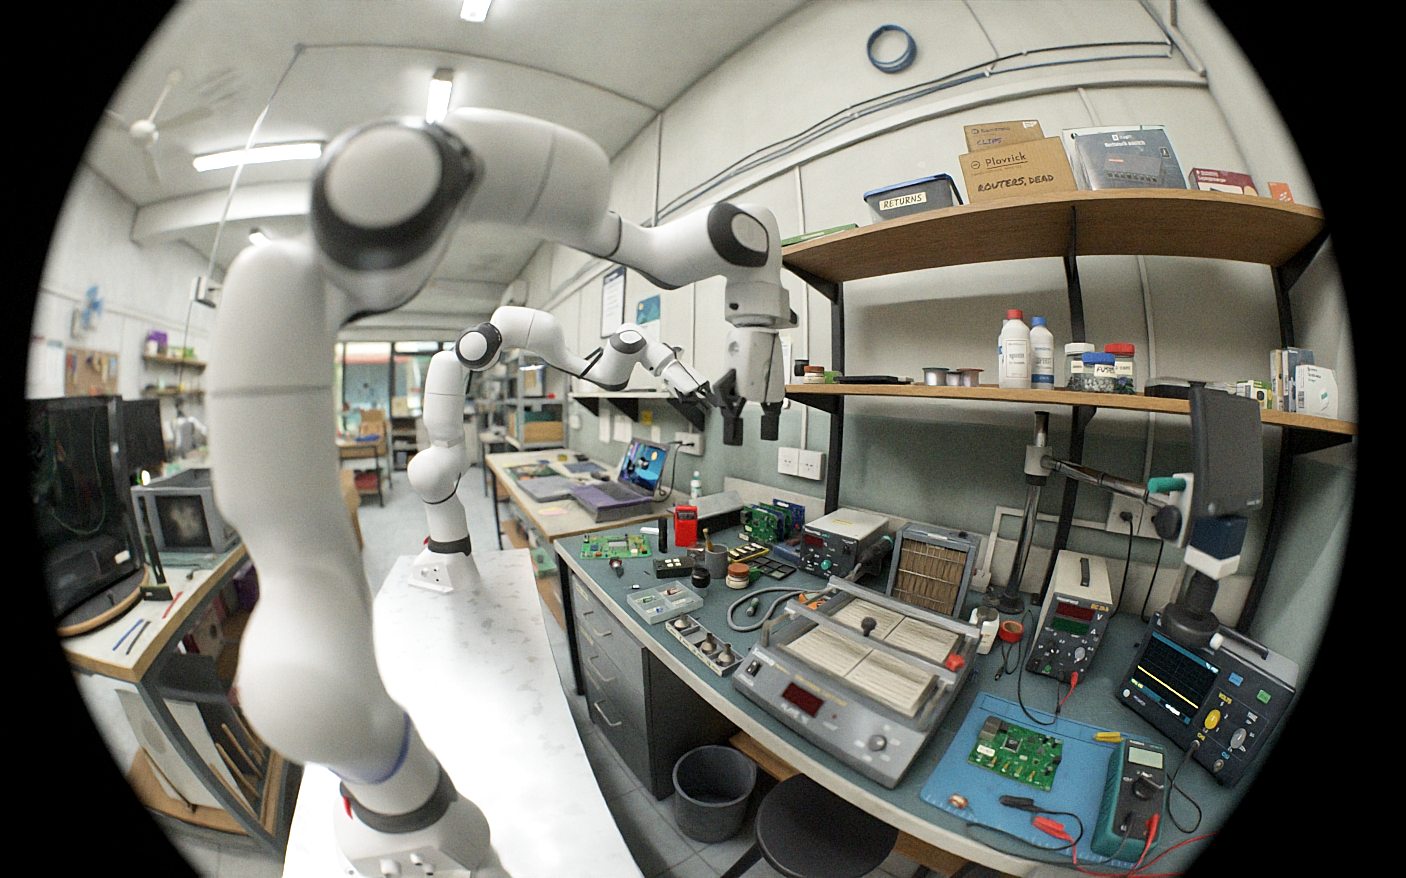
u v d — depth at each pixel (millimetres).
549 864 201
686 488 1702
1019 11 308
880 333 944
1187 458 294
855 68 823
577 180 268
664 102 1673
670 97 1628
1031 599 553
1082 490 519
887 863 426
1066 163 290
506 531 2390
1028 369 437
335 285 171
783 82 1072
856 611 543
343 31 504
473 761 332
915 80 681
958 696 366
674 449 1766
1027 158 345
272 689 77
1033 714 268
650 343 1042
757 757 803
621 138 2027
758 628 628
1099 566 369
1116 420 452
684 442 1650
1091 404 330
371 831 118
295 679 92
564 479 1790
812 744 343
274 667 85
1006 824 134
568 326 2942
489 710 446
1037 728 242
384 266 159
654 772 734
